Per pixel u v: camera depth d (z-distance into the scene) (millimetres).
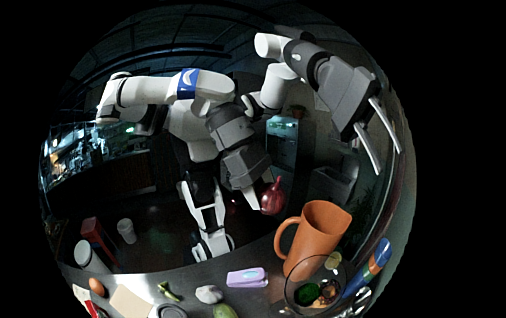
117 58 1083
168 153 2198
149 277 266
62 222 327
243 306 216
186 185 686
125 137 3563
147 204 2189
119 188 1925
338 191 910
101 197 1734
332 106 106
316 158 1425
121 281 209
